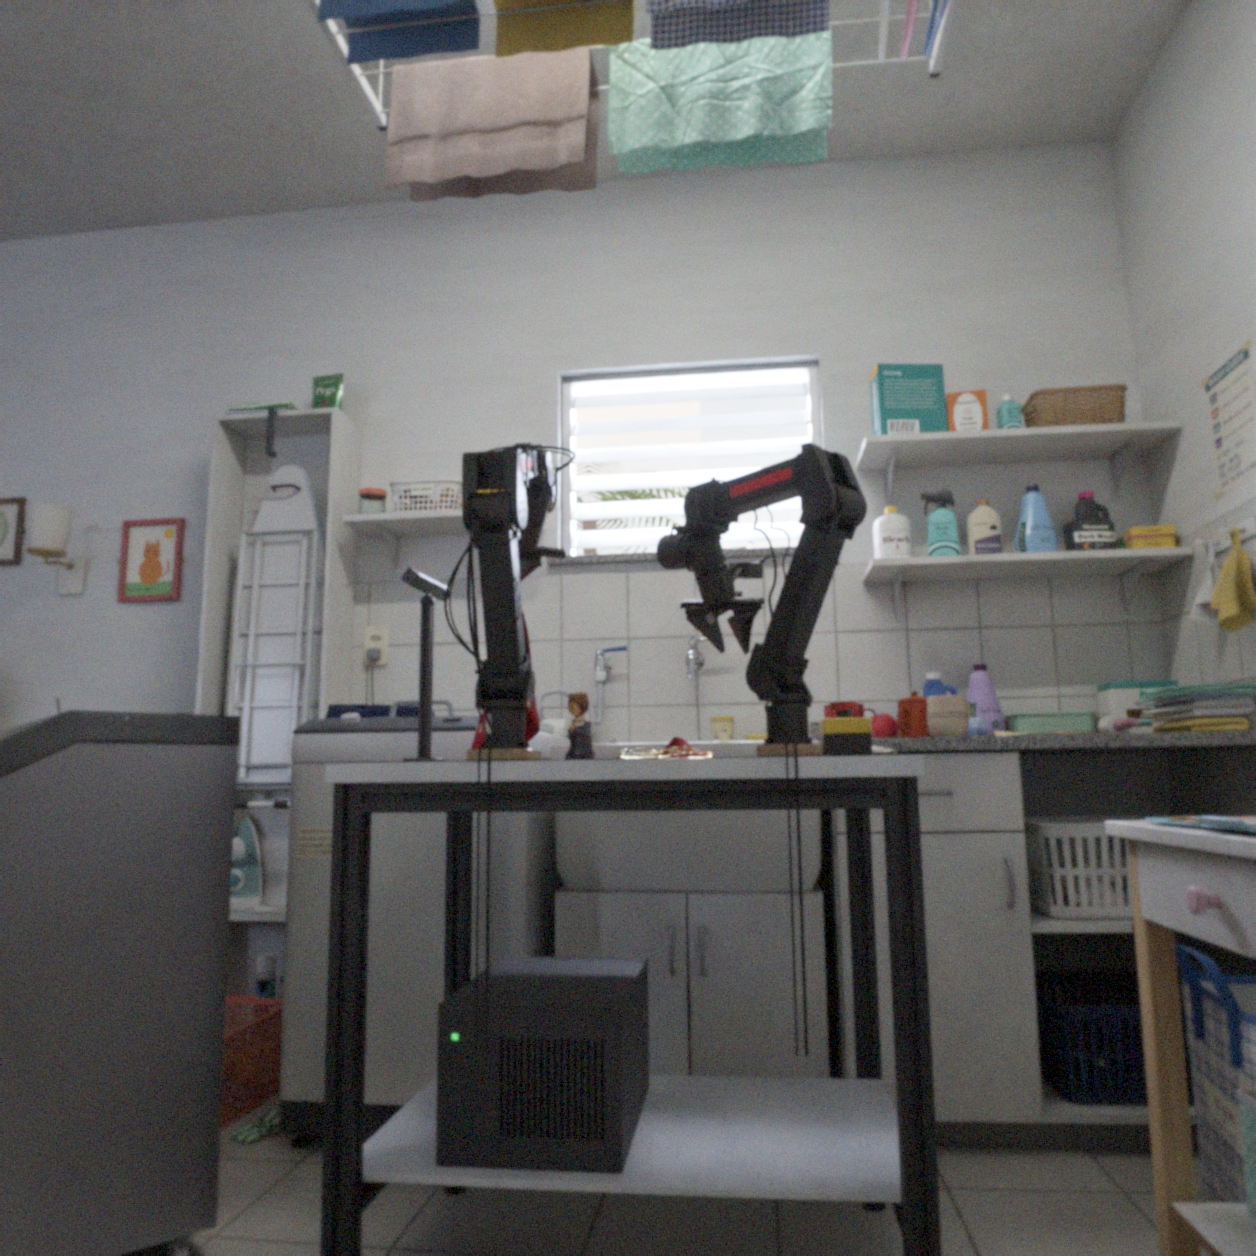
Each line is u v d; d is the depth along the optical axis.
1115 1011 1.973
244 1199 1.769
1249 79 2.031
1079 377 2.707
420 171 1.788
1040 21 2.350
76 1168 1.424
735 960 2.042
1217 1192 1.678
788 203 2.902
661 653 2.728
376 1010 2.018
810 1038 1.999
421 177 1.787
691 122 1.739
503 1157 1.349
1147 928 1.357
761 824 2.068
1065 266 2.763
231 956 2.736
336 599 2.744
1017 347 2.743
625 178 2.977
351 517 2.708
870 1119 1.525
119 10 2.274
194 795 1.611
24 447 3.107
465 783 1.363
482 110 1.796
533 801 1.347
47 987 1.432
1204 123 2.238
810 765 1.298
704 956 2.021
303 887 2.080
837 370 2.800
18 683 2.975
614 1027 1.359
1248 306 2.081
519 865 2.039
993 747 2.015
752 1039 2.013
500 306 2.969
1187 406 2.391
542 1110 1.352
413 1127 1.514
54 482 3.072
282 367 3.032
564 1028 1.367
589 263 2.954
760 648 1.378
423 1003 2.008
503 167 1.773
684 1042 2.029
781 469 1.387
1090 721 2.394
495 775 1.349
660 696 2.709
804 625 1.356
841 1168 1.335
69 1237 1.406
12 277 3.220
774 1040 2.007
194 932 1.583
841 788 1.298
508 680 1.418
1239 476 2.147
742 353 2.845
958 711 2.144
